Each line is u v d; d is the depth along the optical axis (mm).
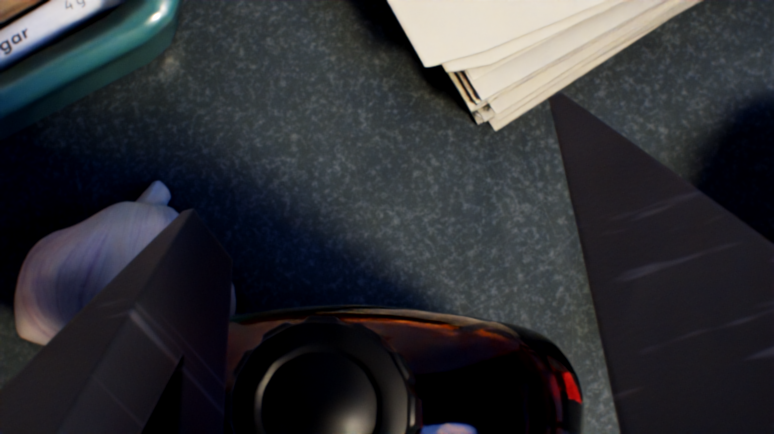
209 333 153
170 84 460
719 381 91
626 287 106
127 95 460
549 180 442
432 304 439
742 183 437
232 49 460
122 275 147
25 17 429
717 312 98
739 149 439
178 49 462
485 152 446
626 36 439
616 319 103
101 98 461
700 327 98
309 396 222
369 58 455
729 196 436
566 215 440
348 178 448
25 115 447
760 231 433
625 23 423
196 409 147
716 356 94
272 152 452
